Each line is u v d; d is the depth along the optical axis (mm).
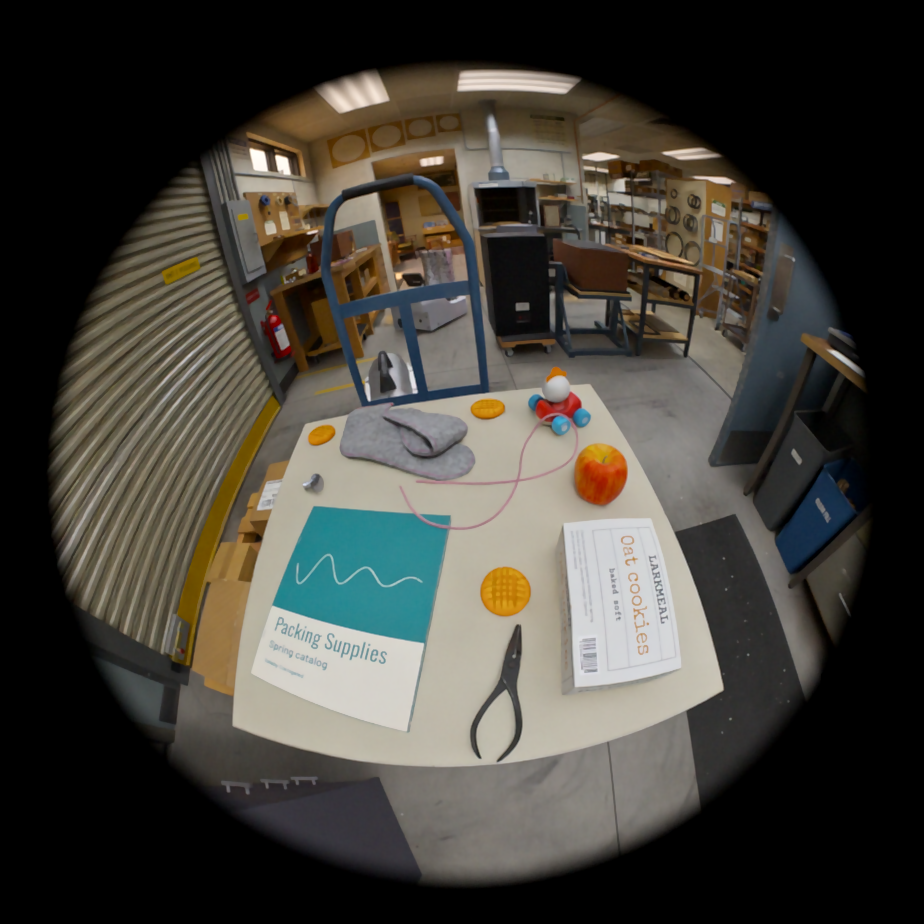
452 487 475
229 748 640
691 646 261
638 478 442
